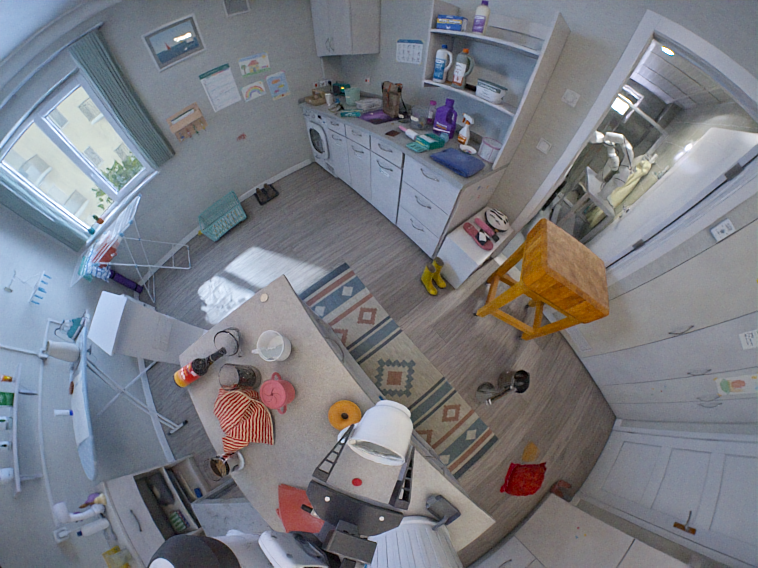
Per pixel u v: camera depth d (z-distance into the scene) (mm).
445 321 1538
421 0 502
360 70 1384
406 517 332
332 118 1377
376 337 1478
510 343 1449
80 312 593
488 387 1301
